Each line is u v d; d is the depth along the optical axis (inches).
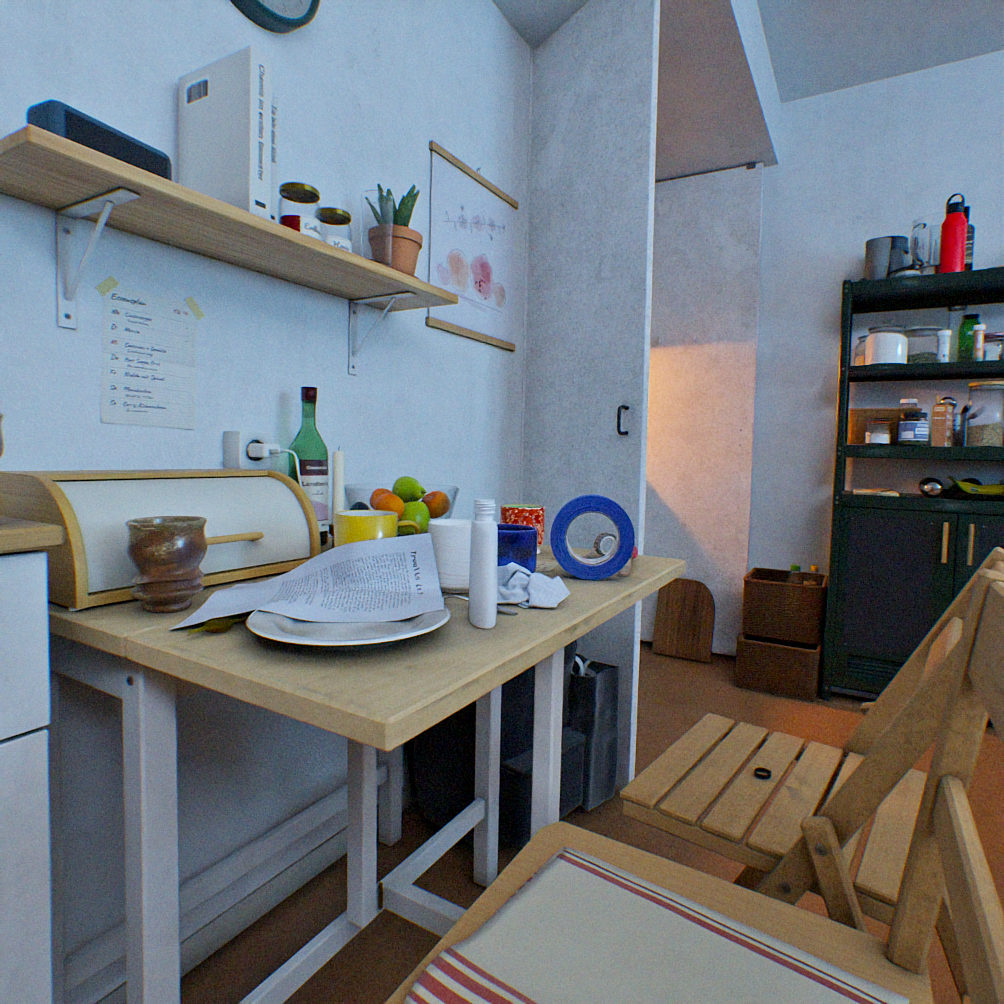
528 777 53.12
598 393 67.43
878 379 98.90
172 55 38.13
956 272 82.13
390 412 57.62
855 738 39.02
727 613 110.24
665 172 110.17
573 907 24.62
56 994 32.19
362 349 54.02
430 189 61.02
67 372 33.98
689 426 112.39
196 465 40.99
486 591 25.30
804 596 94.71
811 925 24.30
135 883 25.74
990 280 80.35
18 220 31.67
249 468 42.48
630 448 63.48
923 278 84.00
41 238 32.59
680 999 20.60
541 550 46.60
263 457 41.68
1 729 20.94
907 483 98.18
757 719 85.05
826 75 97.01
